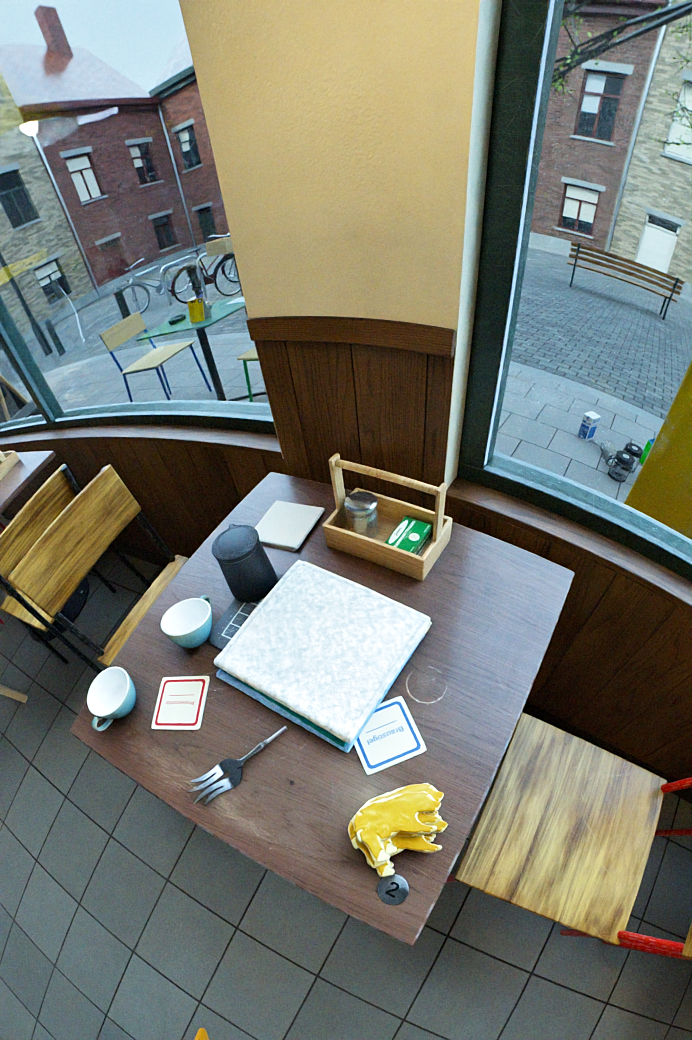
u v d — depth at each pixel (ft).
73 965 3.823
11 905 3.999
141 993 3.774
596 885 2.652
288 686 1.976
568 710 4.086
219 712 2.065
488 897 4.104
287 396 2.106
